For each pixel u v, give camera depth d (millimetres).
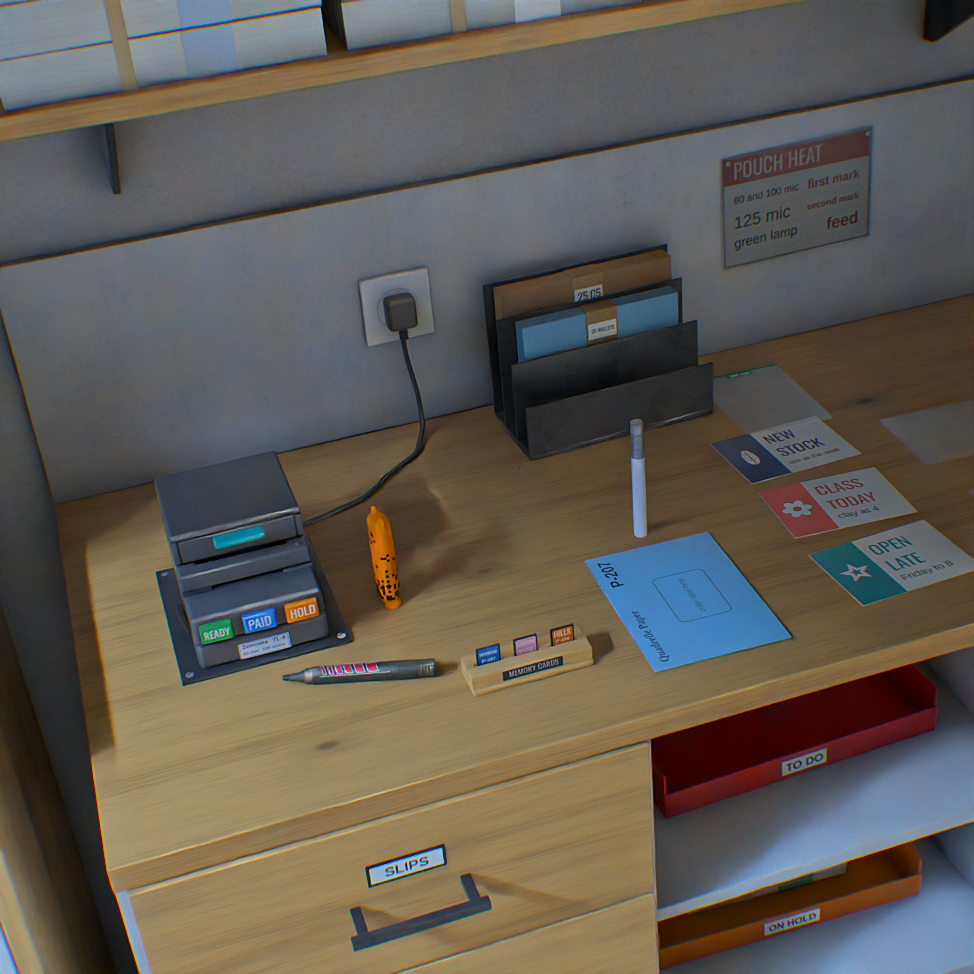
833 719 1723
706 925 1798
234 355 1736
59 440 1719
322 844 1283
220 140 1627
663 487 1668
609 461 1728
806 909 1770
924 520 1564
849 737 1654
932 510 1581
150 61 1338
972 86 1871
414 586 1545
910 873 1820
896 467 1661
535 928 1421
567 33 1429
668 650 1411
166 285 1670
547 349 1737
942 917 1782
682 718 1351
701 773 1665
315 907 1316
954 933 1760
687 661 1394
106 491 1768
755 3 1474
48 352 1665
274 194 1675
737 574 1507
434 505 1678
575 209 1782
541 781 1328
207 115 1610
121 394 1715
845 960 1740
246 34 1353
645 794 1376
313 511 1690
